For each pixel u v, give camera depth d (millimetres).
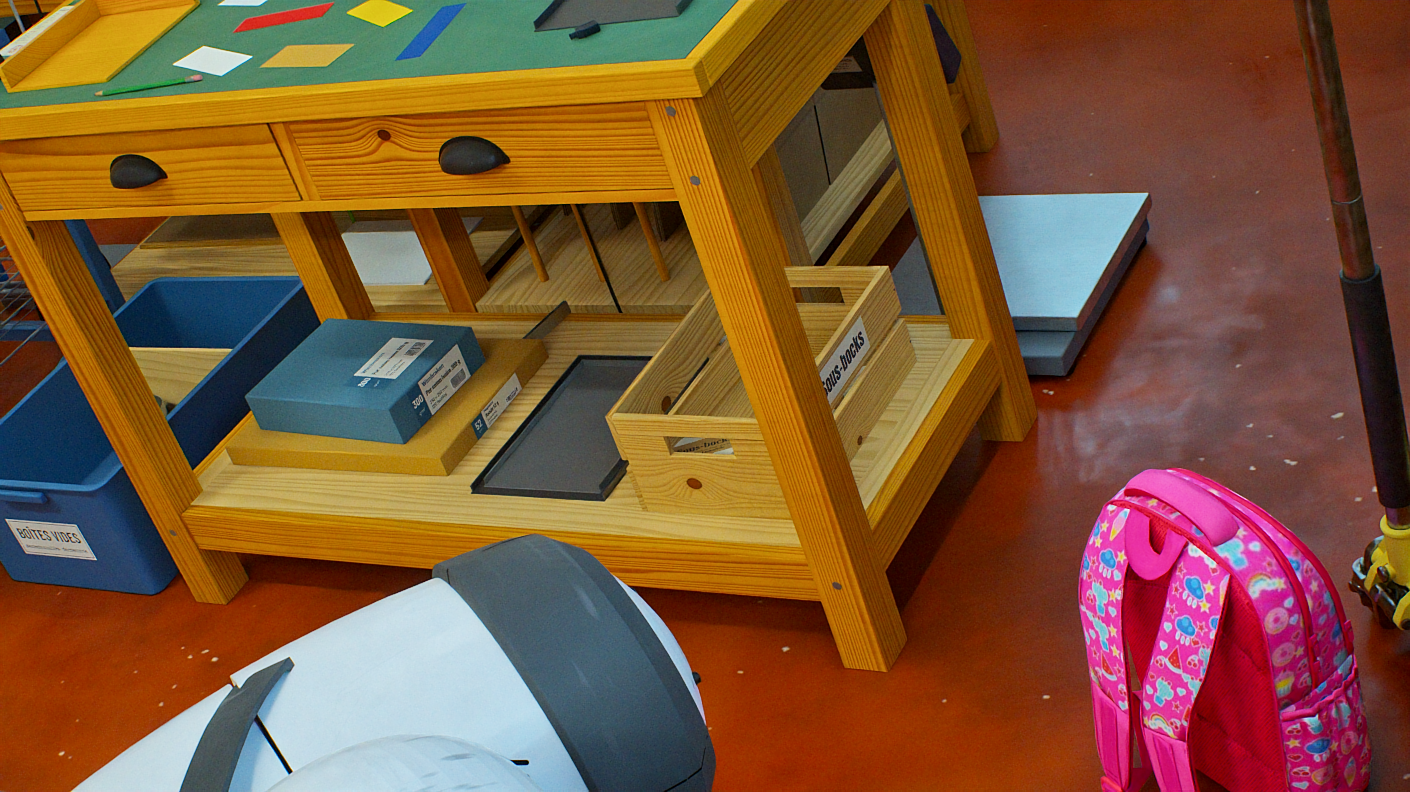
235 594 3554
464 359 3418
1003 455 3221
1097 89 4056
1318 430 3039
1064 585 2940
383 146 2741
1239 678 2370
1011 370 3191
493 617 592
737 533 2948
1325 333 3218
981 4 4513
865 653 2905
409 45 2717
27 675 3547
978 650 2888
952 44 3102
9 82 3051
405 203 2787
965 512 3138
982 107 3957
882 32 2906
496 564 610
